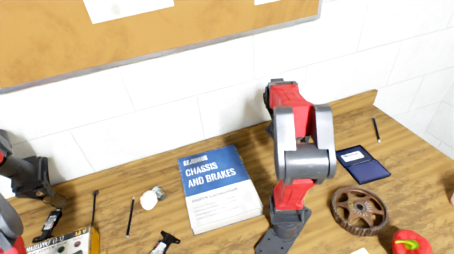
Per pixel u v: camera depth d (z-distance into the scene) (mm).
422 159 871
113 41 663
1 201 436
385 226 716
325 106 427
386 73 1070
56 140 800
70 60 658
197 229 743
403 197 775
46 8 580
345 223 705
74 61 663
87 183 899
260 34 796
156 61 748
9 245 420
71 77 703
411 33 981
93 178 894
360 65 999
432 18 968
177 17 675
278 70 896
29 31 596
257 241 724
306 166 419
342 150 939
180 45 721
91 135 827
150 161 926
